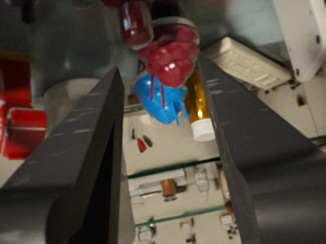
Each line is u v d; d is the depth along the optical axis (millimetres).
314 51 386
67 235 103
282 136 110
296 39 420
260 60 614
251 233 127
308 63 402
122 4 377
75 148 120
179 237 1558
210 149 1645
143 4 378
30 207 97
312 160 95
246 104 123
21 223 94
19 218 94
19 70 508
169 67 444
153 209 1599
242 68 618
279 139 110
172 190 1429
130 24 368
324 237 88
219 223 1558
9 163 1718
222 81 134
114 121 145
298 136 109
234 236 1538
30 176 114
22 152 458
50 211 95
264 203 89
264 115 118
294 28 420
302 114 1647
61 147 122
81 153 118
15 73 504
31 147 461
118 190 144
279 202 88
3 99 485
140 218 1594
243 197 103
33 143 461
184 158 1645
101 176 139
